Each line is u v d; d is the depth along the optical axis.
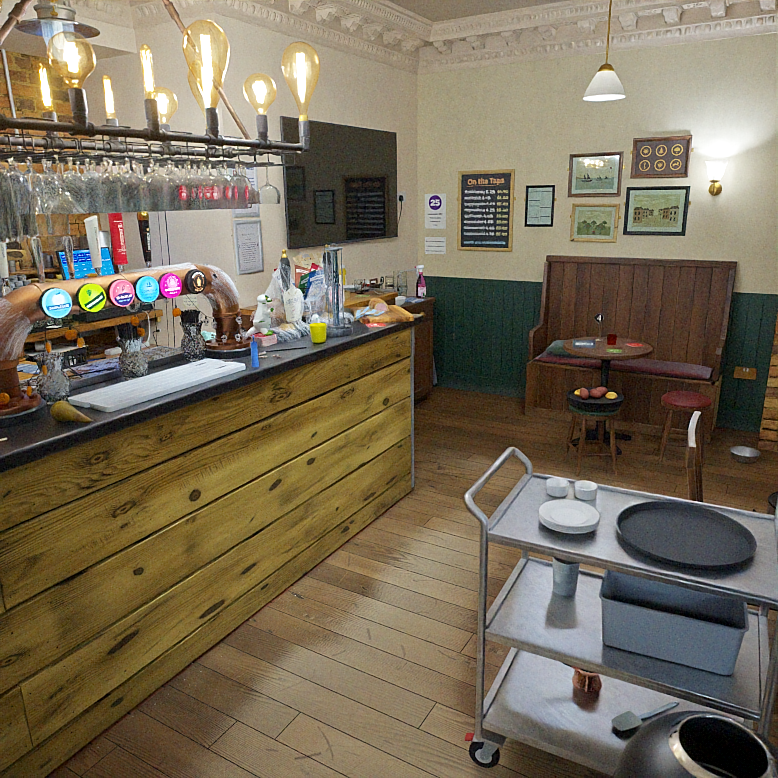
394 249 5.647
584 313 5.326
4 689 1.896
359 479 3.462
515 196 5.421
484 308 5.812
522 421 5.243
